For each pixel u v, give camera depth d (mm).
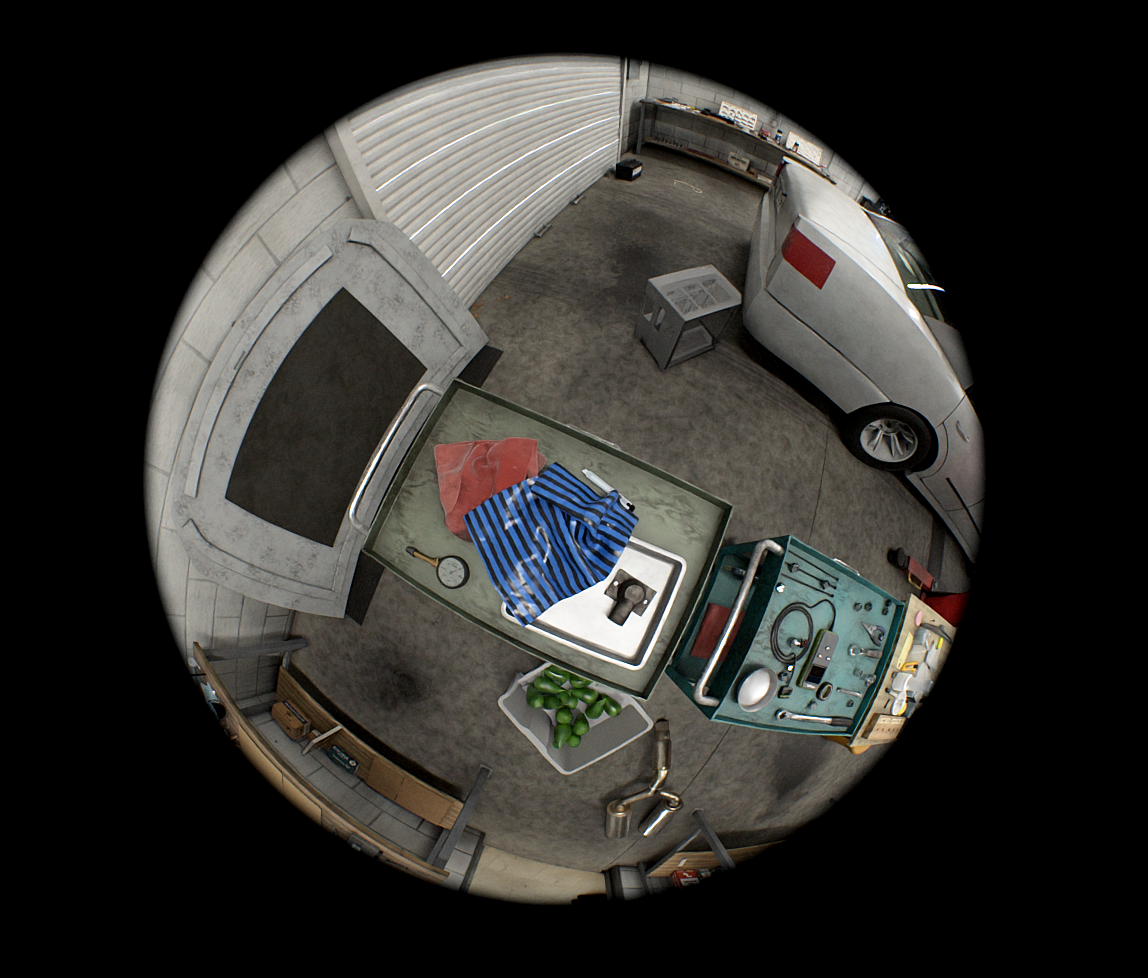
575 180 1978
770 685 562
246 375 696
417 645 1369
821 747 1095
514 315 1793
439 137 791
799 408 1634
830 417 1622
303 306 800
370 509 1455
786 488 1521
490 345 1743
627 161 2063
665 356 1573
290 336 809
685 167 2428
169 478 465
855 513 1472
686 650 925
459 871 624
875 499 1486
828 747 1083
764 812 986
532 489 652
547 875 915
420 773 1169
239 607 920
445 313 1403
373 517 1484
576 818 1100
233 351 607
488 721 1276
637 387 1663
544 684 1243
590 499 649
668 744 1112
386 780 976
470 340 1620
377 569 1452
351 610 1399
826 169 1449
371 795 932
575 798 1145
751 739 1189
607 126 1722
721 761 1166
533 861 971
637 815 1091
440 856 464
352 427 1230
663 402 1641
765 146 1776
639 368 1691
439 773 1177
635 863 940
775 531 1470
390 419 1402
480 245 1575
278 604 997
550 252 1937
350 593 1421
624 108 1742
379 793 989
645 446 1586
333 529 1269
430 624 1396
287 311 748
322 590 1235
